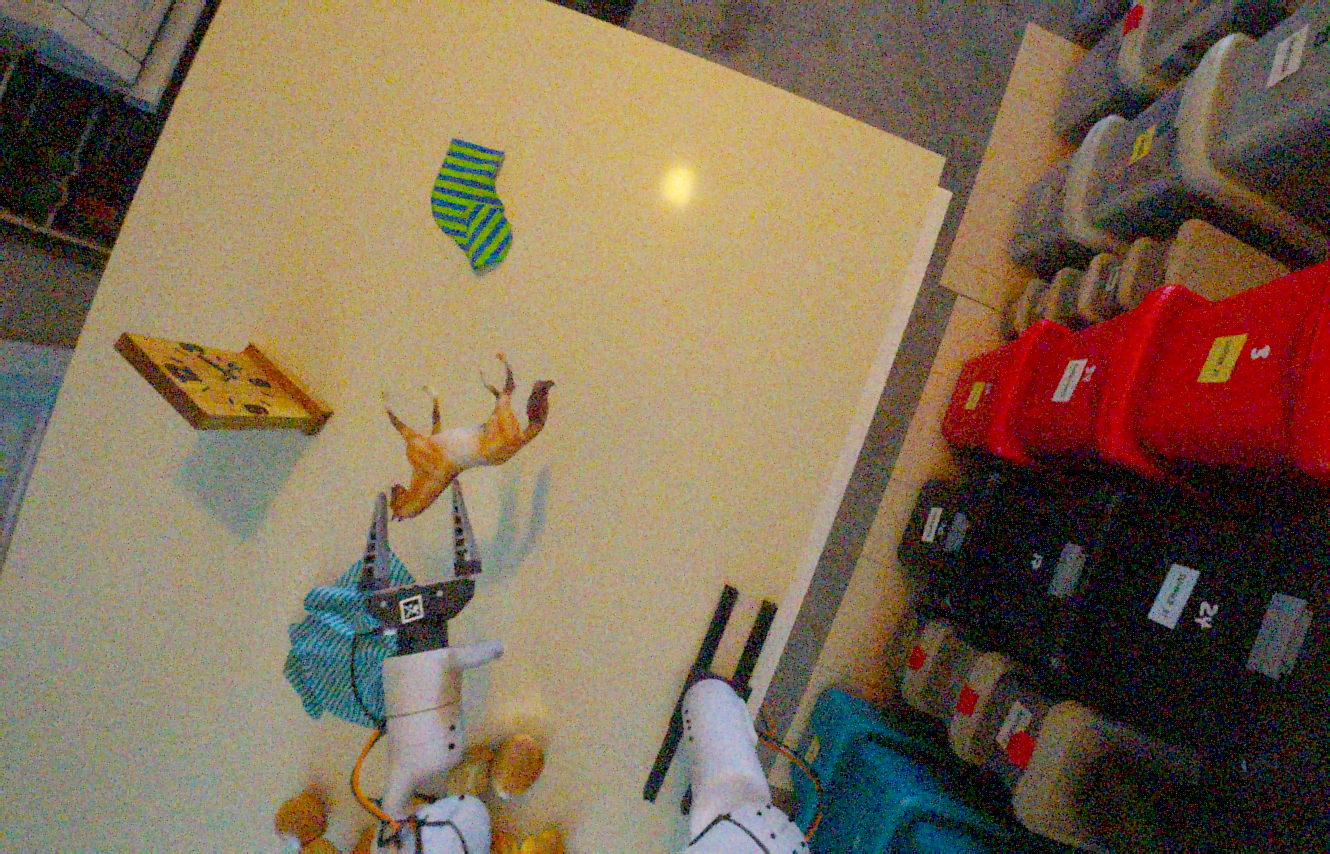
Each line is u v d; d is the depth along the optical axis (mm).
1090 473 1279
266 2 763
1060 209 1475
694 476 746
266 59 761
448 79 760
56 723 736
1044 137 1684
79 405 748
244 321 751
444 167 752
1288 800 554
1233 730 584
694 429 747
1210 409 799
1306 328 659
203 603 741
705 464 746
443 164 752
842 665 1643
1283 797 552
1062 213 1431
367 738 737
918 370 1669
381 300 752
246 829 733
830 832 1279
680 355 750
